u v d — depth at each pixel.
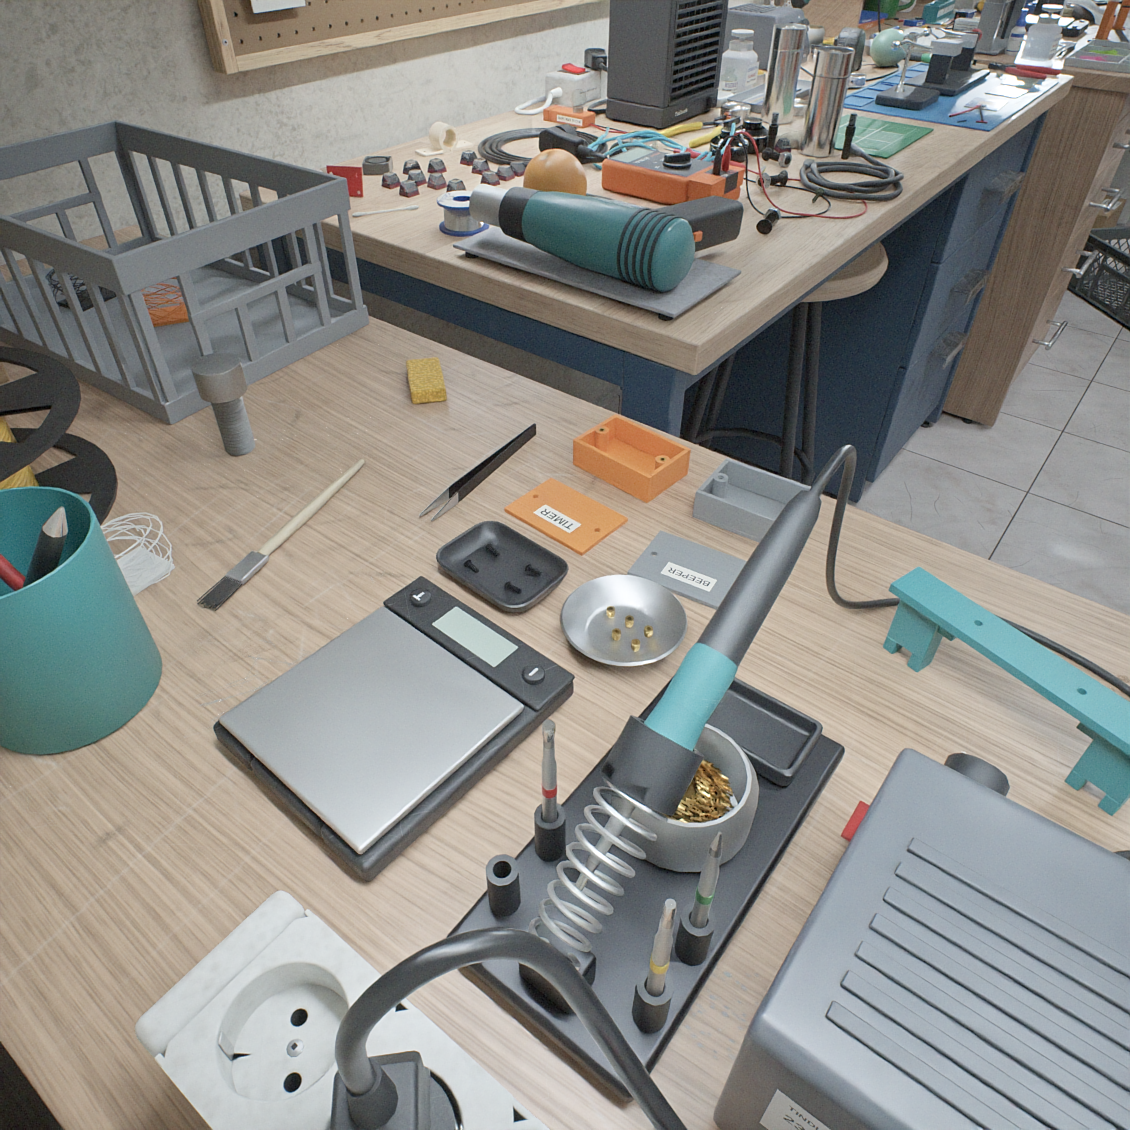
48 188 0.833
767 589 0.288
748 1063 0.225
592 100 1.301
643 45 1.133
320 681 0.386
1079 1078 0.207
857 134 1.166
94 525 0.355
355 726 0.367
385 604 0.431
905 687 0.411
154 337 0.554
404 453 0.565
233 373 0.521
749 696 0.385
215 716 0.396
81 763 0.375
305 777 0.347
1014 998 0.219
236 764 0.375
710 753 0.355
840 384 1.601
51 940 0.315
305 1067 0.260
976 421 1.966
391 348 0.680
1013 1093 0.202
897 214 0.975
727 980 0.305
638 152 0.986
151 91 0.873
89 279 0.541
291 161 1.035
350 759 0.354
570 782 0.369
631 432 0.561
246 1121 0.234
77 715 0.369
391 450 0.567
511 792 0.365
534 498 0.522
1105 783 0.353
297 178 0.659
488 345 1.494
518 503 0.518
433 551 0.488
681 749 0.267
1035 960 0.228
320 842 0.346
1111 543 1.648
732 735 0.372
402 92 1.125
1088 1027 0.215
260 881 0.333
